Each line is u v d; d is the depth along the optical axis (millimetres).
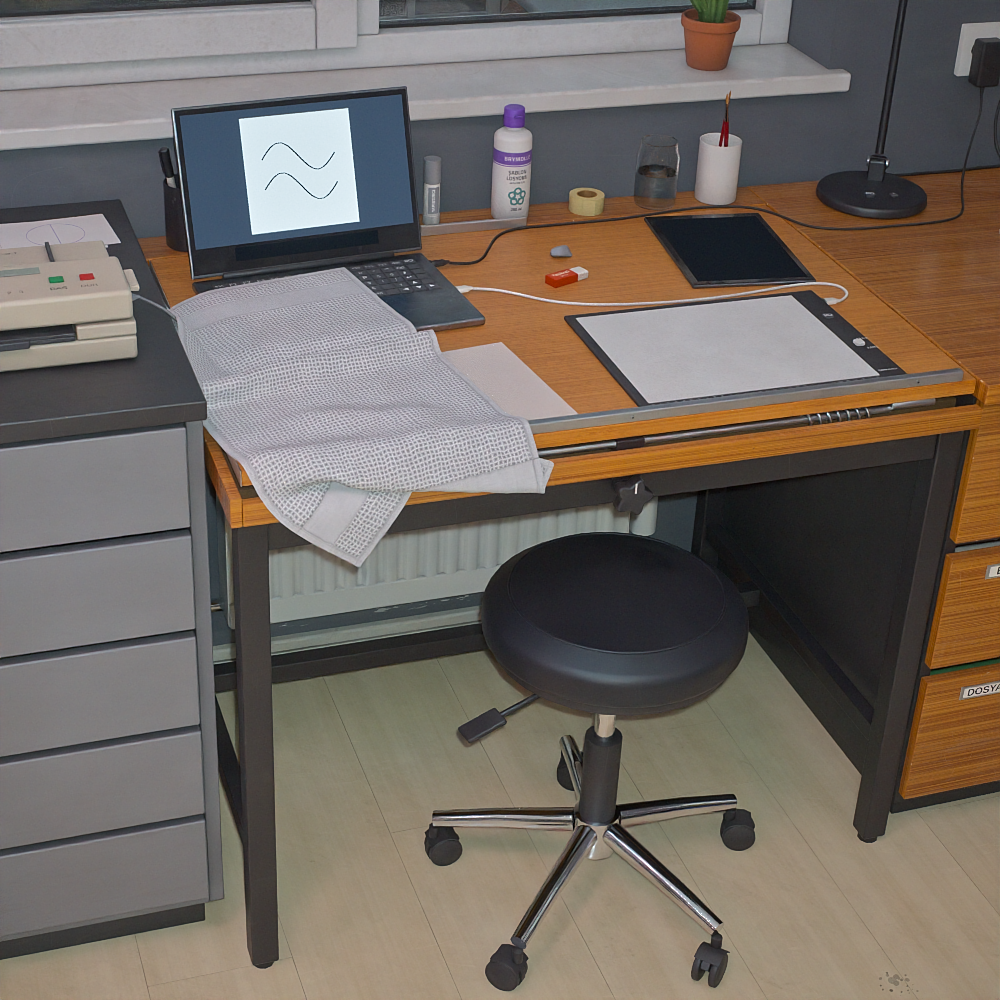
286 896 2526
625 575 2342
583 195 2722
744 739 2874
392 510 2061
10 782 2190
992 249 2656
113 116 2480
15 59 2513
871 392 2241
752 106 2794
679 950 2469
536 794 2737
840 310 2446
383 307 2351
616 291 2467
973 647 2523
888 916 2542
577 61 2782
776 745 2864
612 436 2146
